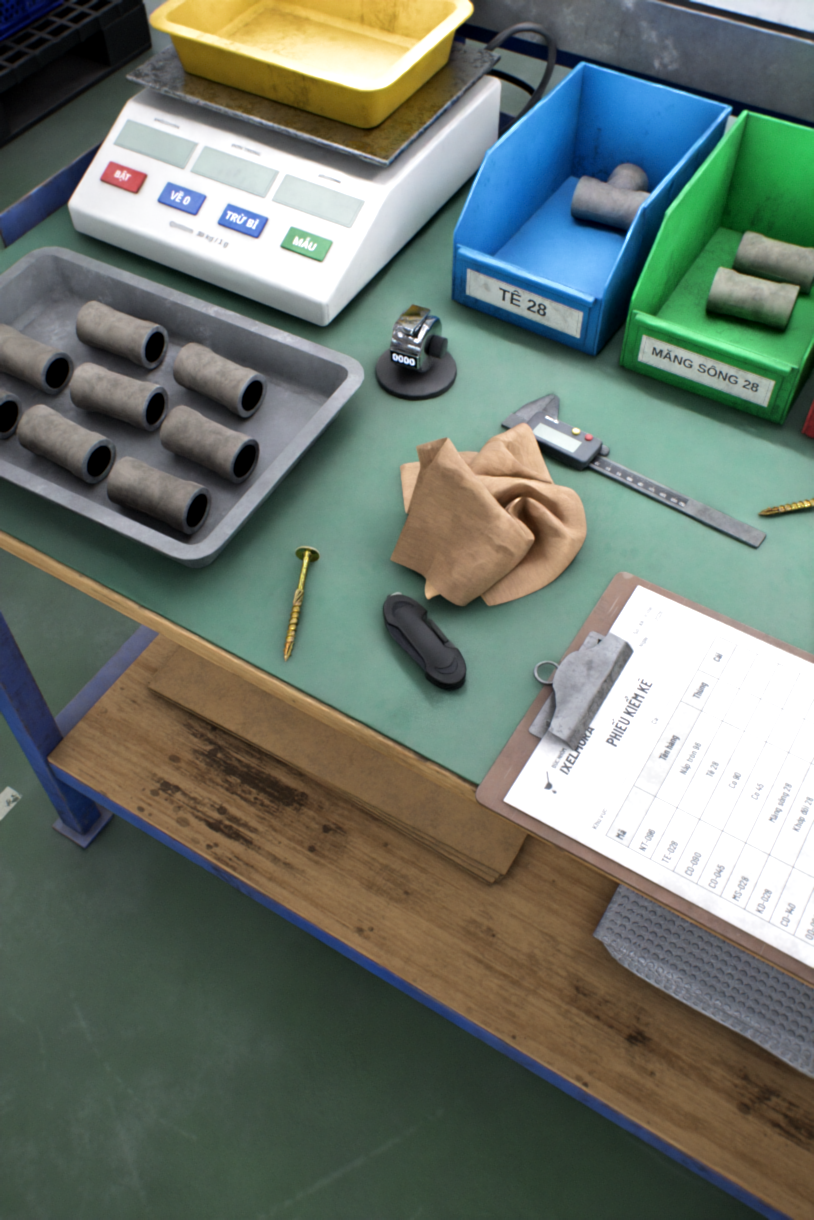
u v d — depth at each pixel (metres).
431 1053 1.445
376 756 1.419
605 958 1.281
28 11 2.727
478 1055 1.443
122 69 2.918
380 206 1.014
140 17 2.900
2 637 1.265
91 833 1.625
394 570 0.867
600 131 1.113
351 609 0.845
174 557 0.827
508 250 1.092
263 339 0.975
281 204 1.034
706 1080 1.201
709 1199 1.342
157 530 0.892
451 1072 1.431
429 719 0.787
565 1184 1.353
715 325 1.023
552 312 0.994
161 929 1.546
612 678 0.796
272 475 0.874
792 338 1.011
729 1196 1.343
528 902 1.321
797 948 0.684
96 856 1.612
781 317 0.995
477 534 0.824
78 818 1.586
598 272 1.071
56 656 1.820
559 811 0.739
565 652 0.816
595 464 0.927
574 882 1.335
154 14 1.057
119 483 0.875
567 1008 1.248
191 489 0.863
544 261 1.082
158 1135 1.390
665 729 0.776
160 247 1.063
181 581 0.863
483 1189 1.350
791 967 0.678
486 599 0.844
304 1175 1.362
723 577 0.860
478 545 0.822
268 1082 1.426
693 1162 1.172
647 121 1.078
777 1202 1.131
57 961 1.522
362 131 1.025
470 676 0.808
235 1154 1.376
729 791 0.747
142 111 1.098
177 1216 1.337
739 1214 1.332
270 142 1.058
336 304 1.016
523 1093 1.415
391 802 1.381
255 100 1.059
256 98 1.061
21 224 1.127
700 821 0.734
